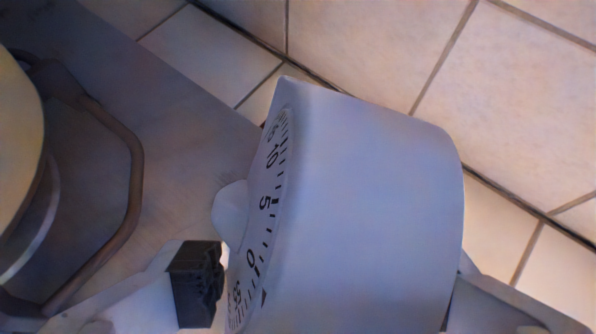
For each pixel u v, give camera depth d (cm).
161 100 25.9
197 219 22.0
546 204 31.1
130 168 21.8
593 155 24.8
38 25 28.8
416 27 26.3
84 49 27.8
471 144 31.5
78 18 29.3
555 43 21.1
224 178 23.3
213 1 40.8
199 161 23.8
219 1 40.0
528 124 26.3
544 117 25.1
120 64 27.3
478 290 7.6
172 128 24.9
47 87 21.8
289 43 37.5
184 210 22.3
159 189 22.8
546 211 31.7
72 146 24.0
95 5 42.9
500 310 7.2
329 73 37.0
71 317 6.8
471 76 26.4
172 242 9.6
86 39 28.3
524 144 27.9
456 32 24.7
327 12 30.8
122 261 20.8
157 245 21.3
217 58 39.8
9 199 15.4
